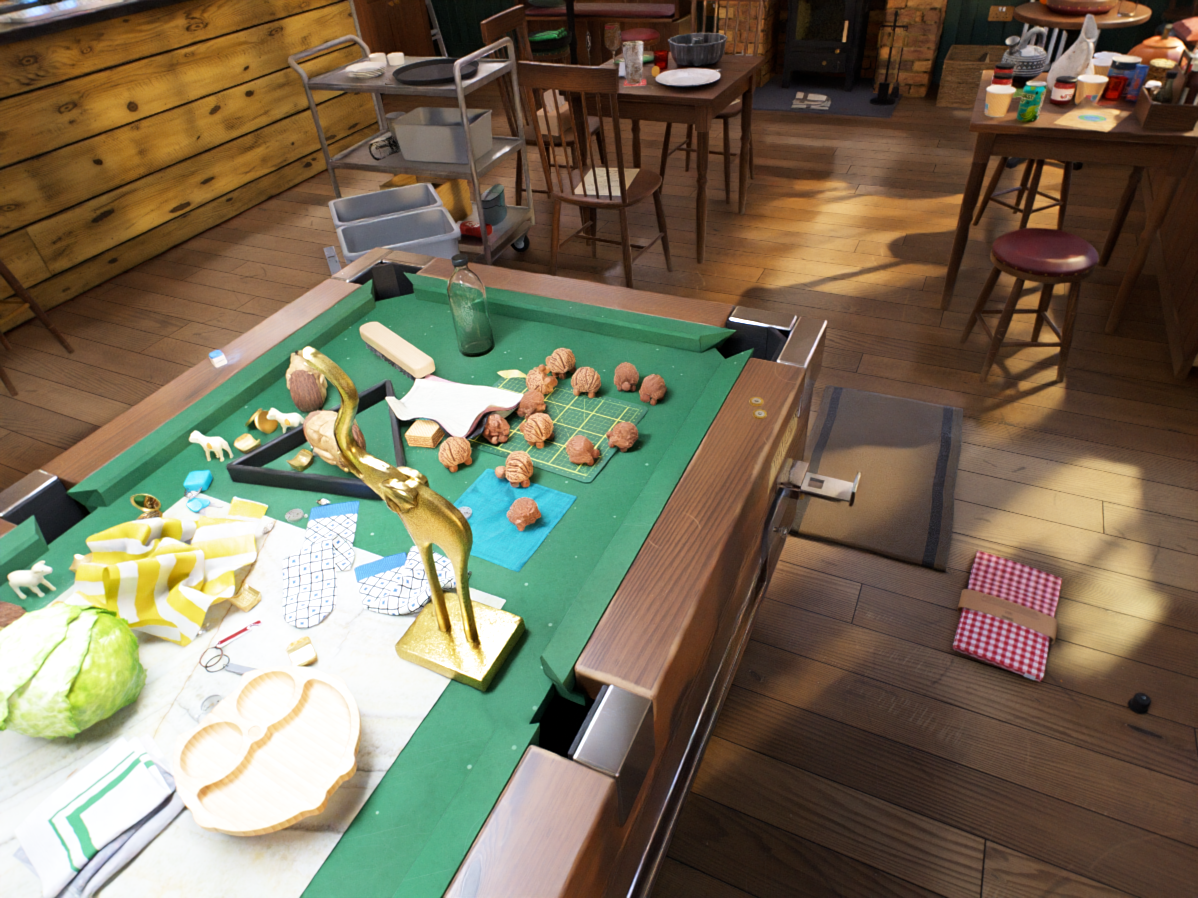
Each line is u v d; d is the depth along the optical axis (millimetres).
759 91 5567
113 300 3580
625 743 810
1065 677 1744
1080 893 1401
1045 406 2519
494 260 3655
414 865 728
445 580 1012
